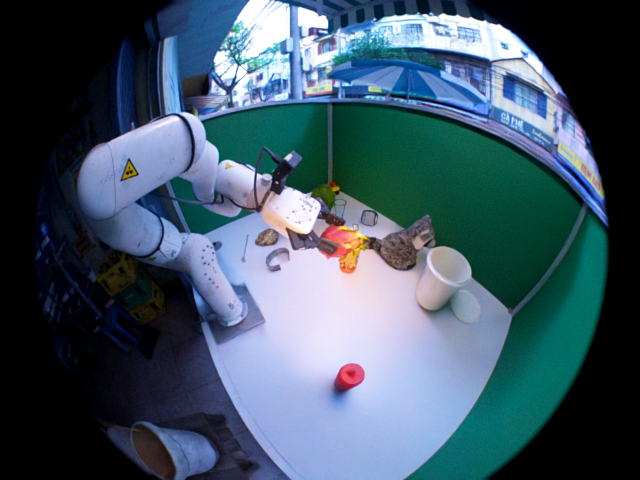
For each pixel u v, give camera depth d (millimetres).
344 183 1124
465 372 354
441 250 528
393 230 878
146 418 466
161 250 244
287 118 805
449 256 528
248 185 334
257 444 634
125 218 158
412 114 555
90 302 621
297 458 226
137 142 97
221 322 507
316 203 404
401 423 288
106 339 809
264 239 797
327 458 228
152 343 1041
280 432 288
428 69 853
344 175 1090
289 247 803
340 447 254
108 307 821
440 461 125
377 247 744
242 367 427
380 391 373
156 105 563
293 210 357
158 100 549
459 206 584
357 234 380
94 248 739
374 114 699
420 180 692
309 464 212
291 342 498
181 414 664
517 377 171
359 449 244
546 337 148
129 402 488
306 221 364
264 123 756
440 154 555
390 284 644
